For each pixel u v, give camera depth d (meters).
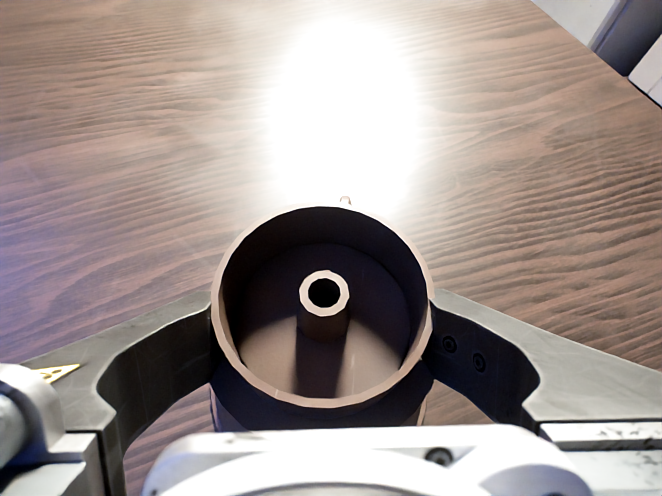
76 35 0.414
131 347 0.094
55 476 0.056
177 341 0.111
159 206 0.303
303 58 0.410
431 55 0.423
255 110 0.365
